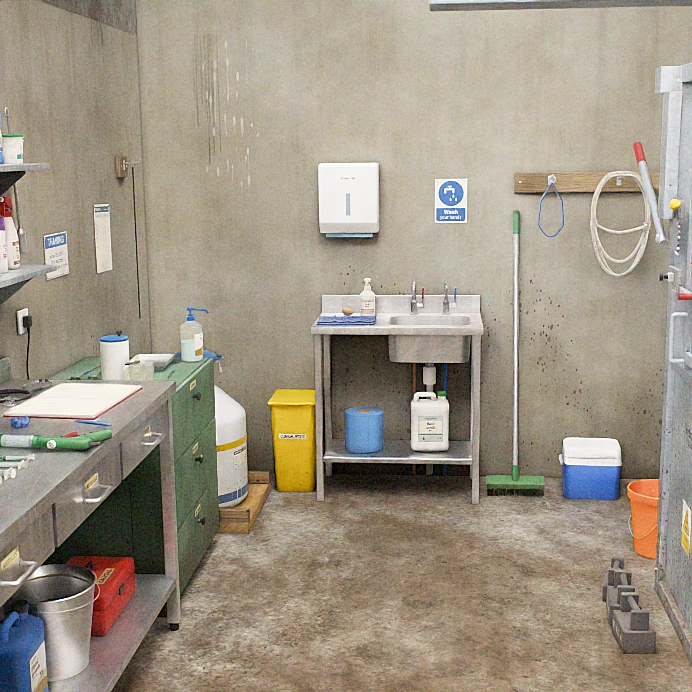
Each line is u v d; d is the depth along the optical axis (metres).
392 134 5.126
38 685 2.757
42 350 3.957
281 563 4.298
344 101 5.118
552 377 5.278
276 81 5.130
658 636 3.622
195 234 5.308
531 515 4.827
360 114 5.122
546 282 5.192
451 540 4.530
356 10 5.033
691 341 3.476
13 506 2.324
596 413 5.292
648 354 5.213
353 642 3.602
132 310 5.102
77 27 4.312
